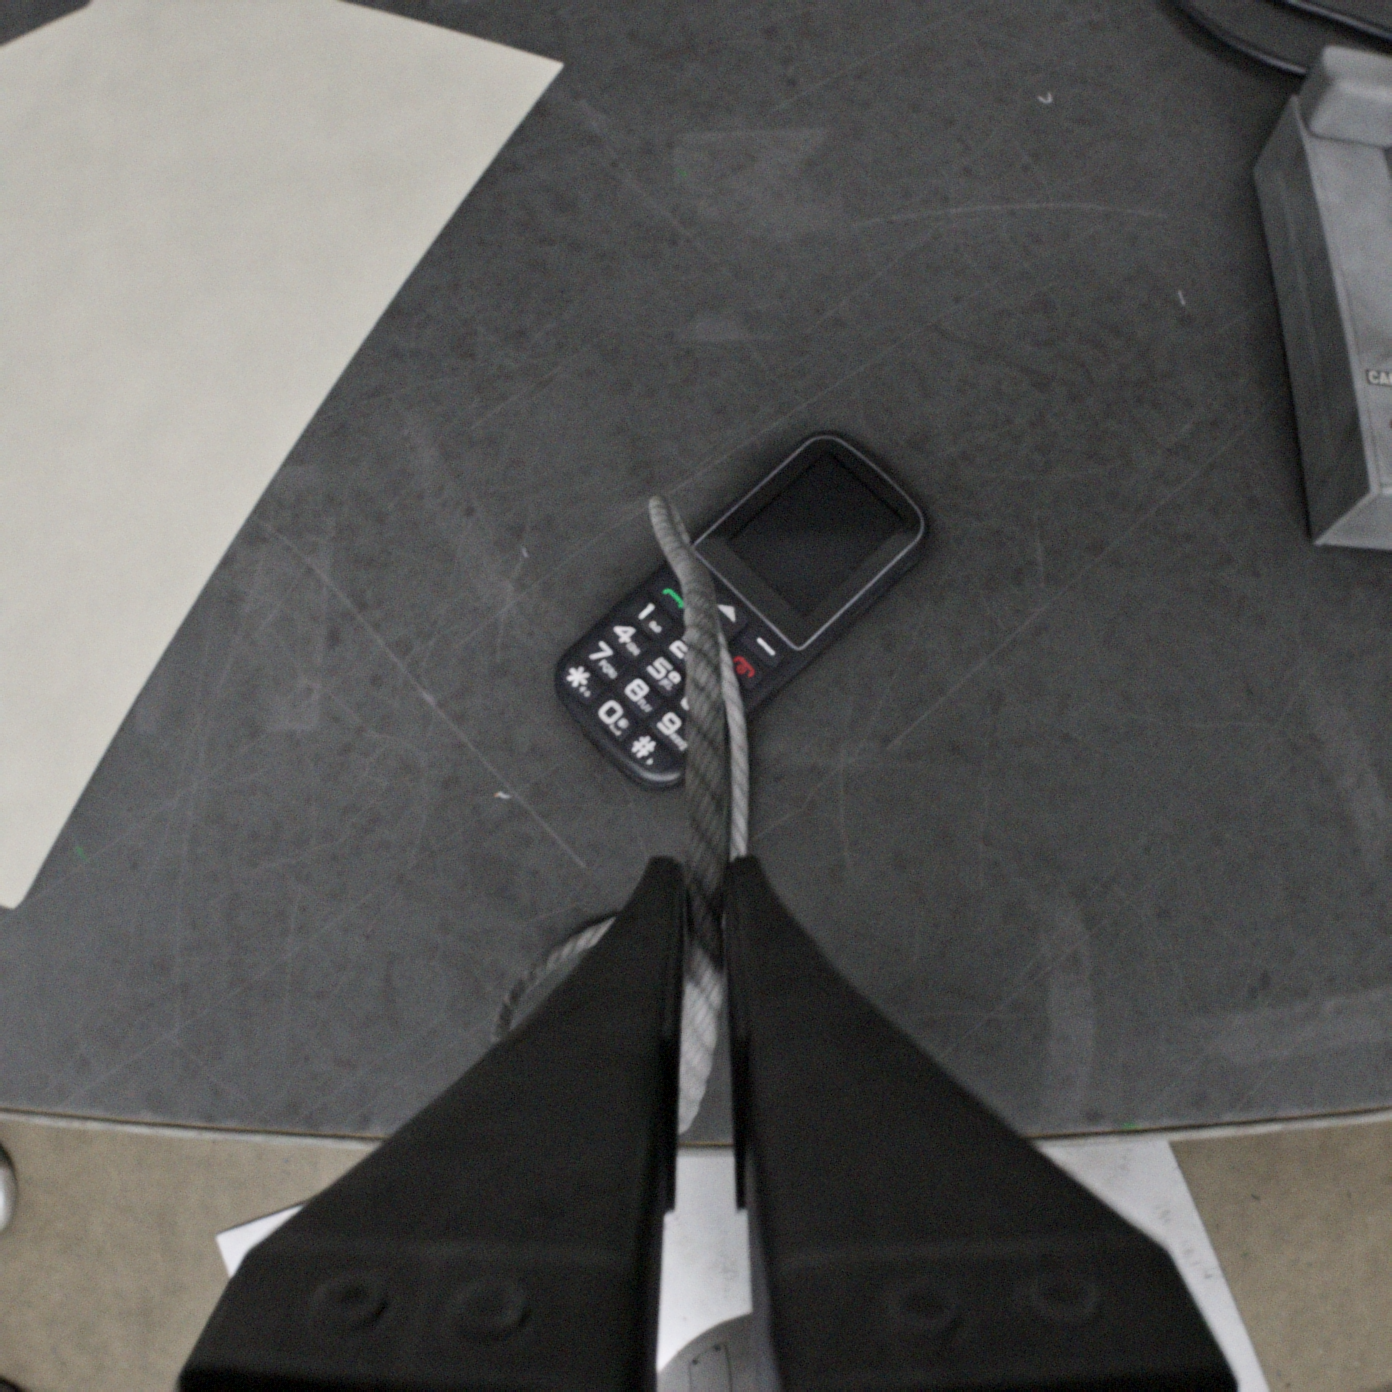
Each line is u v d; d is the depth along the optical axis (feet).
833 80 1.483
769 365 1.375
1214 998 1.158
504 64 1.527
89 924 1.263
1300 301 1.273
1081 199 1.409
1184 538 1.286
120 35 1.616
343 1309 0.212
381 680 1.310
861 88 1.476
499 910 1.236
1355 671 1.232
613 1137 0.283
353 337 1.426
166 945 1.251
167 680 1.330
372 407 1.400
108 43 1.614
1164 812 1.211
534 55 1.530
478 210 1.465
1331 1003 1.145
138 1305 3.910
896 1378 0.196
